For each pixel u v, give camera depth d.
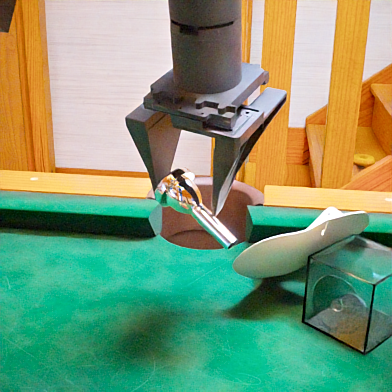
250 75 0.523
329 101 1.775
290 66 1.748
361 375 0.557
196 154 2.924
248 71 0.529
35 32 2.698
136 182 0.863
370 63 2.687
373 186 1.848
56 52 2.812
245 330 0.619
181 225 0.897
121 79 2.828
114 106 2.879
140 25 2.729
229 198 0.880
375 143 2.531
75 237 0.806
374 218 0.776
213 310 0.652
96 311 0.645
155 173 0.545
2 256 0.752
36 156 2.915
